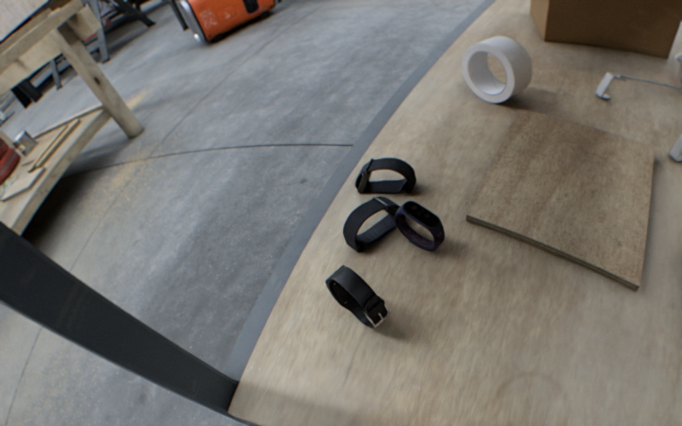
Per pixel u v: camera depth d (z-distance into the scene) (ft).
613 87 1.694
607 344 1.277
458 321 1.307
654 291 1.328
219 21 3.180
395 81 2.730
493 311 1.314
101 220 2.526
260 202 2.371
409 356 1.280
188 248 2.304
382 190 1.459
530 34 1.893
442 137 1.558
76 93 4.118
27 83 4.231
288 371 1.279
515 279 1.344
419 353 1.281
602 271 1.322
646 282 1.338
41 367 2.141
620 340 1.280
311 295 1.352
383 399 1.246
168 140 2.762
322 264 1.385
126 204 2.534
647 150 1.485
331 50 3.021
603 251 1.328
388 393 1.250
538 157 1.461
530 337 1.287
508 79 1.433
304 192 2.370
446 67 1.752
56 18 1.033
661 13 1.474
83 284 0.579
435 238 1.260
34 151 2.352
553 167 1.443
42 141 2.398
